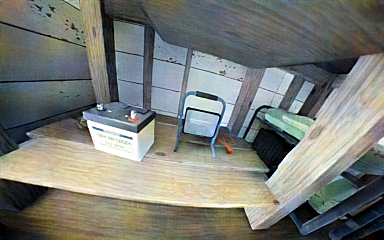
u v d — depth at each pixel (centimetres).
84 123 38.5
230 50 38.3
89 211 30.3
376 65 15.2
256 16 17.0
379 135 16.2
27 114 34.7
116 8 41.9
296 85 71.1
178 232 31.8
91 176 23.5
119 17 43.8
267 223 33.9
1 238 20.0
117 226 29.2
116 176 25.5
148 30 51.8
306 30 16.2
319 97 64.3
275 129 51.7
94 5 39.1
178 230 32.3
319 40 17.3
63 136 31.9
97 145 30.2
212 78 73.5
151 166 31.5
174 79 72.7
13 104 30.7
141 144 30.5
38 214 25.7
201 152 44.2
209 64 69.2
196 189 28.1
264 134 60.4
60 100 45.7
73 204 30.5
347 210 22.9
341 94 19.5
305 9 12.6
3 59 27.1
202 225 35.1
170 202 23.5
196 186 28.9
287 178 28.2
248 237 33.9
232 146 54.3
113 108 30.8
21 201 24.9
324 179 22.0
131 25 56.7
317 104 66.3
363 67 16.7
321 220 27.1
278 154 48.5
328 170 20.3
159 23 29.2
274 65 39.4
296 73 58.9
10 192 22.7
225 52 42.3
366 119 15.7
